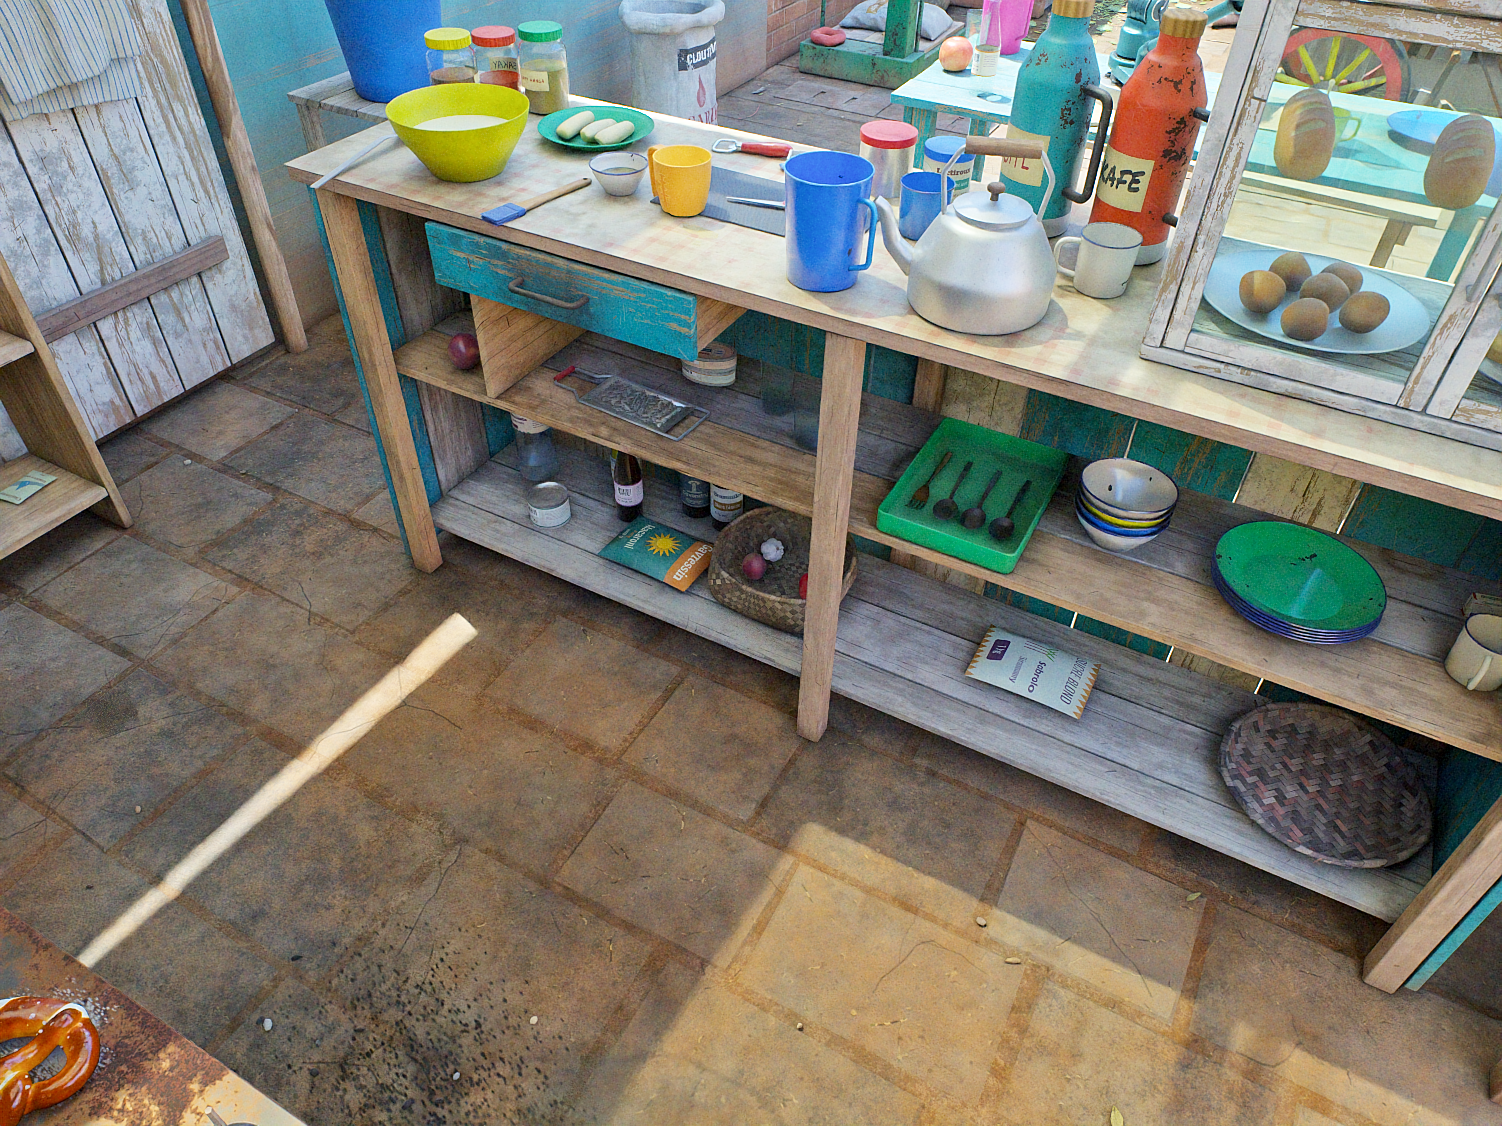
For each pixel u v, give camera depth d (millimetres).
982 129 2966
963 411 1897
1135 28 2331
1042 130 1426
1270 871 1624
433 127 1674
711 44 3660
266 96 2670
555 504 2155
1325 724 1809
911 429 1825
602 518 2221
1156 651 2002
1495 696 1382
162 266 2506
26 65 2046
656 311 1483
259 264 2818
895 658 1931
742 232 1529
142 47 2319
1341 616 1447
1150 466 1583
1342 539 1620
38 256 2272
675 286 1448
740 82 4746
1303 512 1693
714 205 1591
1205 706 1858
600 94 3875
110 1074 990
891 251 1337
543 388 1903
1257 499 1718
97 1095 975
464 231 1588
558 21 3542
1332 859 1579
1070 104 1400
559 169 1696
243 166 2590
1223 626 1472
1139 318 1355
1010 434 1877
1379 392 1164
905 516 1637
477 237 1574
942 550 1571
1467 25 944
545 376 1934
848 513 1606
